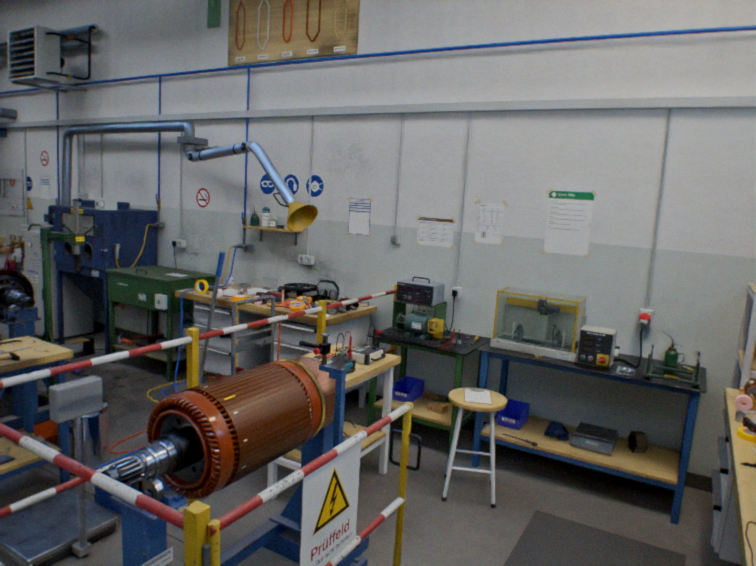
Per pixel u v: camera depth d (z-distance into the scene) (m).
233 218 5.285
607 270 3.672
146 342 5.503
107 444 3.360
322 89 4.642
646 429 3.646
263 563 2.595
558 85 3.707
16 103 6.980
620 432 3.731
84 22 6.133
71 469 1.371
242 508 1.240
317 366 2.340
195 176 5.483
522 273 3.960
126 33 5.795
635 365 3.389
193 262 5.617
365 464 3.646
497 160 3.967
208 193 5.414
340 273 4.737
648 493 3.445
